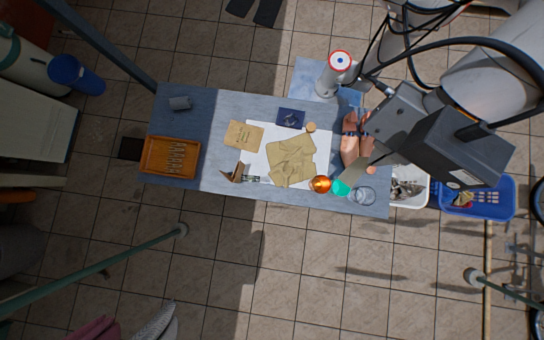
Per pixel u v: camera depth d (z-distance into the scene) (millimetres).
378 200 730
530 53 123
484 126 118
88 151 1607
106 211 1546
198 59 1684
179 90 798
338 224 1498
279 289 1450
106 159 1595
